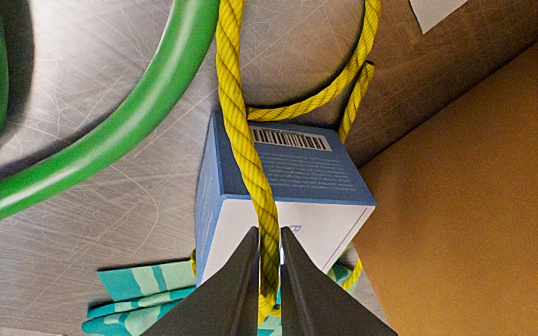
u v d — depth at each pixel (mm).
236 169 119
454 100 174
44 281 211
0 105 107
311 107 149
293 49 135
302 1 122
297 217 124
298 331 55
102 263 211
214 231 119
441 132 169
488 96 161
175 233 204
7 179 134
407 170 172
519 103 149
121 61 123
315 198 120
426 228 151
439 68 157
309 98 149
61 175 132
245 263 72
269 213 86
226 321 51
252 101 148
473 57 157
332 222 131
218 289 60
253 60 134
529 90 148
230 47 77
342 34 134
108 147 128
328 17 128
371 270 159
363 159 193
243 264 71
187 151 160
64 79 123
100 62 121
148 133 131
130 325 242
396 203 167
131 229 193
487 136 152
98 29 113
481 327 119
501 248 126
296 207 119
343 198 125
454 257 137
